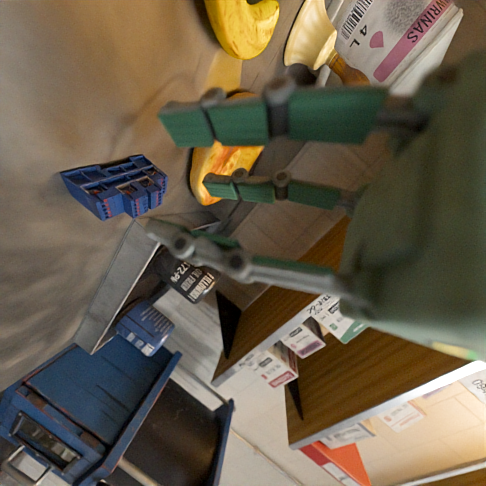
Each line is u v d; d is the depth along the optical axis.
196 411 0.622
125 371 0.555
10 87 0.088
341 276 0.069
